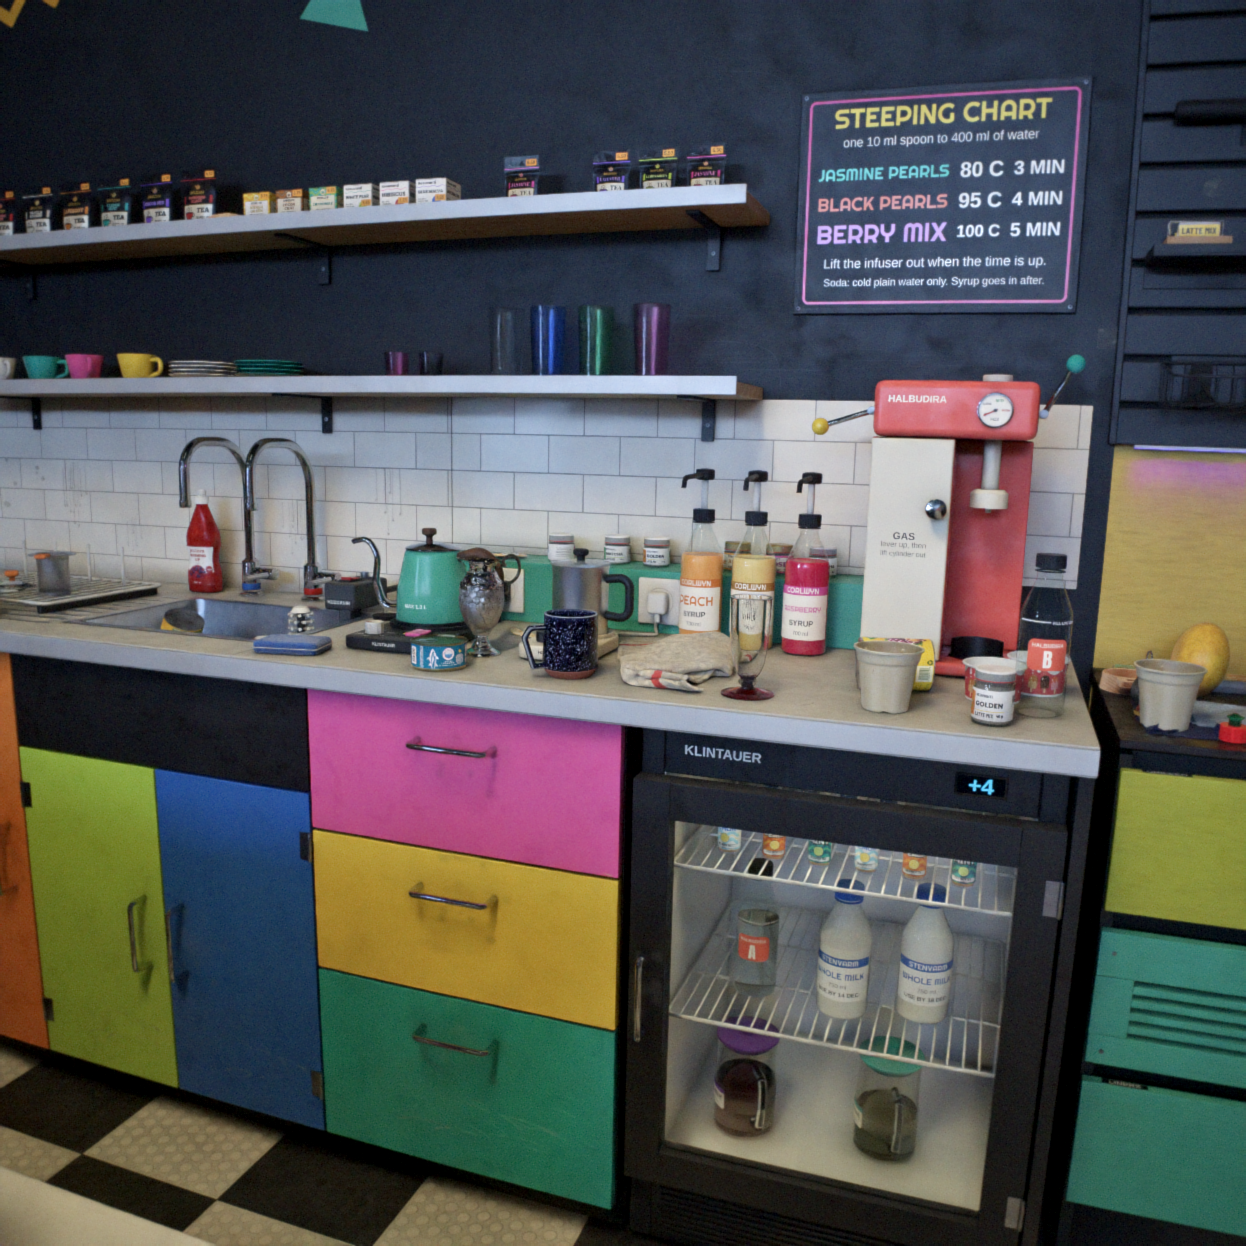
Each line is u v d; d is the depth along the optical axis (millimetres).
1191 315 1674
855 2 1778
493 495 2146
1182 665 1453
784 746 1457
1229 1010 1398
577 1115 1620
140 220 2331
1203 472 1723
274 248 2216
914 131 1771
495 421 2118
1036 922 1346
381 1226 1692
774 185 1874
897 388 1578
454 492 2174
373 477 2231
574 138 1978
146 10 2240
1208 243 1559
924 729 1331
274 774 1704
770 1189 1537
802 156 1838
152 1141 1875
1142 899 1399
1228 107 1571
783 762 1461
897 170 1791
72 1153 1831
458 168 2064
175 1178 1782
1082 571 1811
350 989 1726
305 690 1658
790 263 1887
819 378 1904
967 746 1312
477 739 1567
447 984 1659
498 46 1996
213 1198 1738
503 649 1767
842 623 1833
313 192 2020
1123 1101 1451
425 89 2059
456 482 2169
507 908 1599
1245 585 1730
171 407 2375
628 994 1560
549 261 2034
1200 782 1352
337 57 2110
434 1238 1670
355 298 2185
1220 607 1748
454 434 2152
